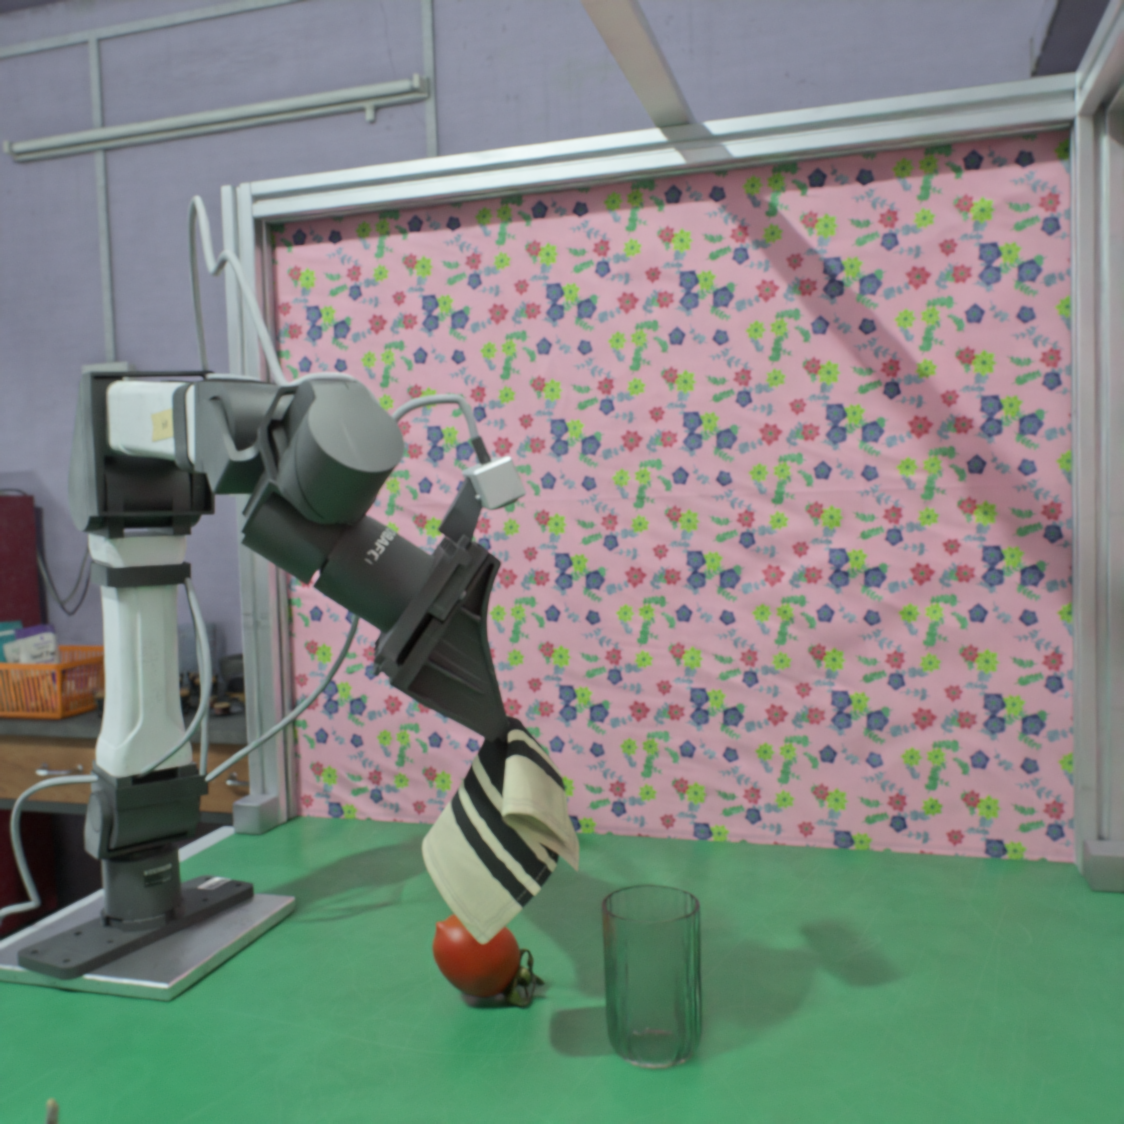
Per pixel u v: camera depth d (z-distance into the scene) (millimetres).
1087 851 988
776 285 1098
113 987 825
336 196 1189
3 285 3007
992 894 974
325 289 1244
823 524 1099
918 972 822
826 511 1097
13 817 927
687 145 1085
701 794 1153
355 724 1267
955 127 1004
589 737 1185
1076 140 977
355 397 605
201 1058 727
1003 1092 656
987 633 1060
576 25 2480
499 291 1183
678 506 1141
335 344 1244
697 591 1141
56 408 2978
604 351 1153
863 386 1079
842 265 1078
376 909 986
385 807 1263
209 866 1121
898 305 1065
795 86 2344
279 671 1262
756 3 2358
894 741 1092
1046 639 1045
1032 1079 669
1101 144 978
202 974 851
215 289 2805
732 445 1120
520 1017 771
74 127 2904
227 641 2861
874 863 1065
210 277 2808
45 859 2957
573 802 1195
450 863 679
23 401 3010
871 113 1024
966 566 1062
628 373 1147
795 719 1119
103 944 867
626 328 1145
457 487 1212
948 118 1005
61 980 839
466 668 670
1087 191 975
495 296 1185
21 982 850
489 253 1184
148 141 2822
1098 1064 684
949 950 859
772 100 2360
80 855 3050
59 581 3013
